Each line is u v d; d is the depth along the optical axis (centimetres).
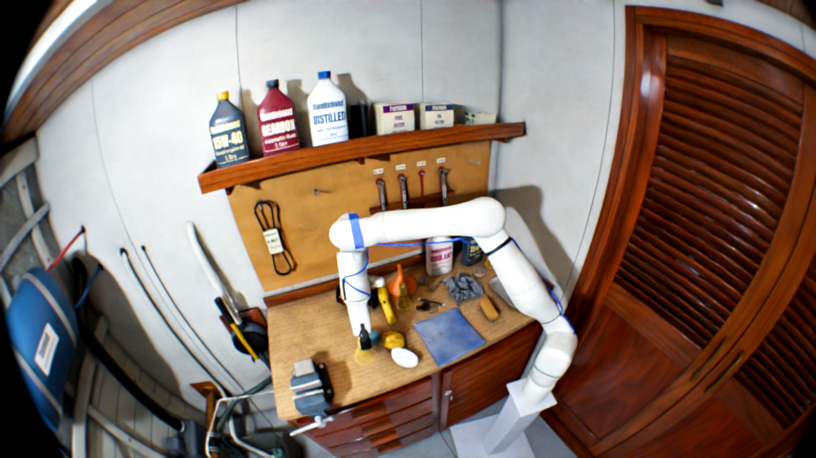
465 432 125.4
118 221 54.9
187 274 78.3
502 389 127.8
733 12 18.8
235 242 84.7
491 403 133.5
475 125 88.7
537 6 75.5
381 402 77.2
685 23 33.8
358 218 58.9
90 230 46.5
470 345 86.7
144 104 48.4
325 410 61.1
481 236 58.8
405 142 80.3
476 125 88.9
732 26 21.2
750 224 36.8
